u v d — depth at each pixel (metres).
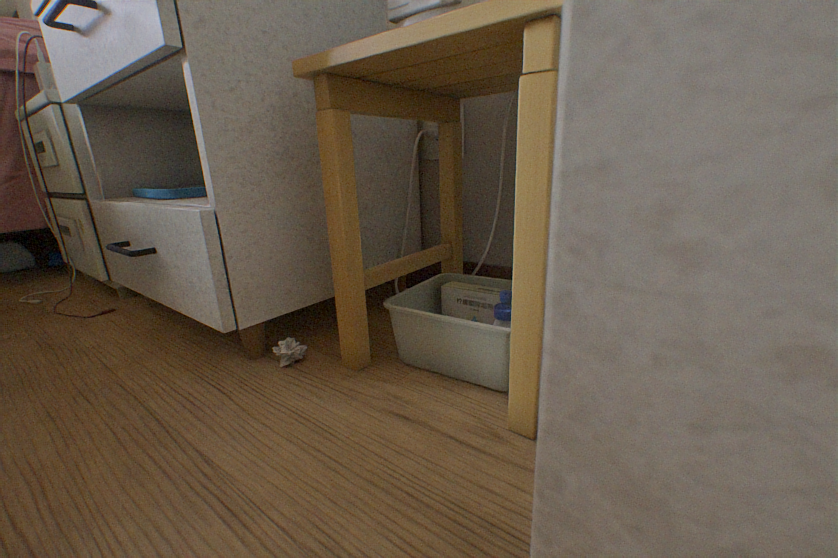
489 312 0.534
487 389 0.449
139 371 0.526
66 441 0.392
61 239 0.888
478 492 0.310
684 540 0.087
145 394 0.470
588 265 0.085
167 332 0.652
